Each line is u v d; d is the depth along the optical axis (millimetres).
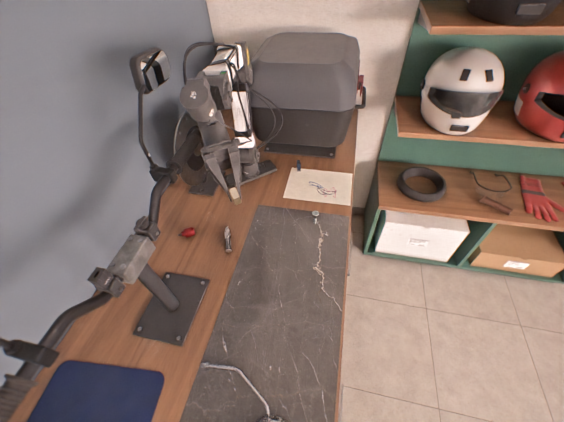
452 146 1397
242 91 827
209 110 542
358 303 1526
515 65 1087
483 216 1254
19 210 574
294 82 876
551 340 1349
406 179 1436
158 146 987
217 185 1047
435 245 1502
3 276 560
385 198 1362
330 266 797
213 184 1052
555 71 911
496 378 1260
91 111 708
